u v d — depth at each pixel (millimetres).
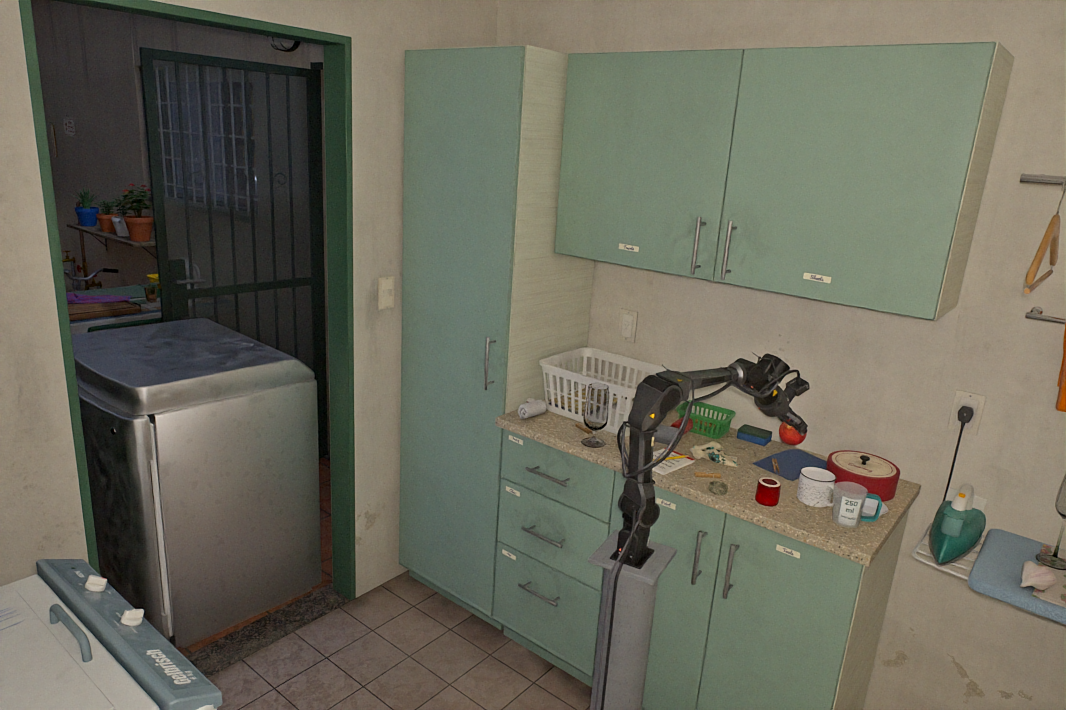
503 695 2384
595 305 2678
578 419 2372
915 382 2036
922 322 1997
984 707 2076
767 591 1886
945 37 1845
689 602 2047
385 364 2679
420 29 2461
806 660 1852
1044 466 1877
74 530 1946
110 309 3800
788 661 1885
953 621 2087
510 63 2127
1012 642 2000
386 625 2686
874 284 1785
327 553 3117
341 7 2213
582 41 2512
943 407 2002
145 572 2322
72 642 1226
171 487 2302
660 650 2143
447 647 2591
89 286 5489
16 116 1642
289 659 2483
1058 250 1778
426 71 2344
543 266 2400
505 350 2348
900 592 2167
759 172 1914
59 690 1117
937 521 1836
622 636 1731
